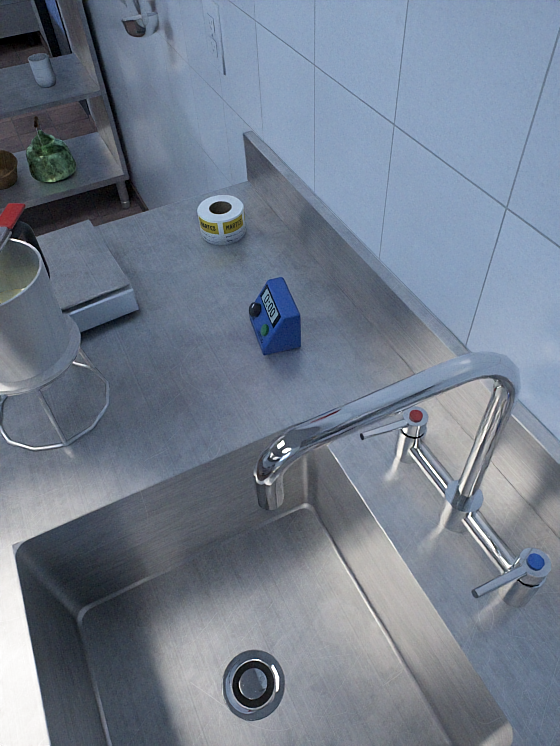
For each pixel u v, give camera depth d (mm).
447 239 683
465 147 600
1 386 694
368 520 720
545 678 576
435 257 719
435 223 693
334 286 965
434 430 770
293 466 866
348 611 851
